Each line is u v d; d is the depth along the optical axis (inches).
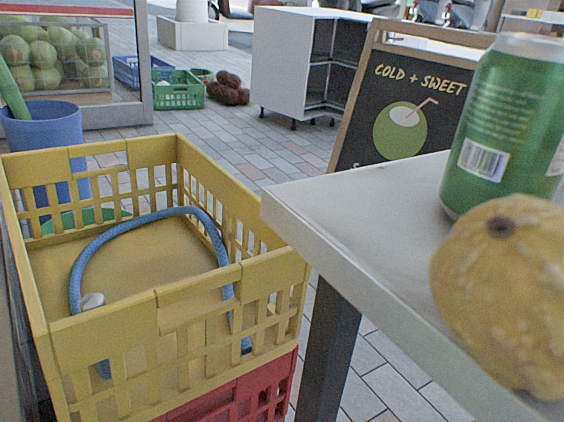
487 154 9.53
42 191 46.97
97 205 31.43
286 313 22.51
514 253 5.45
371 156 55.12
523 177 9.36
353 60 111.23
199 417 22.30
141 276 28.50
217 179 27.94
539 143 8.95
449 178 10.66
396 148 52.64
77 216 30.92
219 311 19.11
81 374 16.36
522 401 6.28
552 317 5.13
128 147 30.61
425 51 51.14
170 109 111.95
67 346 15.20
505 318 5.40
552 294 5.10
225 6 253.93
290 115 104.26
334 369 13.70
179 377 19.83
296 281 21.48
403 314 8.00
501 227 5.82
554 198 12.89
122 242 31.70
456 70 46.99
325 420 15.15
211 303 26.82
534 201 5.92
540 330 5.19
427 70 49.18
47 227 43.07
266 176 80.83
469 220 6.19
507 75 8.79
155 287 27.66
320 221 10.37
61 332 14.79
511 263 5.41
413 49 52.13
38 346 14.52
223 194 27.67
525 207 5.78
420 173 13.66
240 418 24.86
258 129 104.57
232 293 26.83
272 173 82.30
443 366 7.41
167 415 20.44
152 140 31.44
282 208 11.02
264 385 24.41
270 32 100.55
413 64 50.25
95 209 31.48
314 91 120.45
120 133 93.71
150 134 94.79
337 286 9.64
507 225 5.72
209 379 21.04
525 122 8.85
